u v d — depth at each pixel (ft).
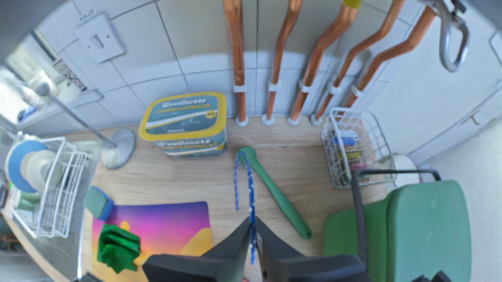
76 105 0.957
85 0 0.323
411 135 1.582
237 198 0.977
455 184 0.266
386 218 0.325
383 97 0.999
